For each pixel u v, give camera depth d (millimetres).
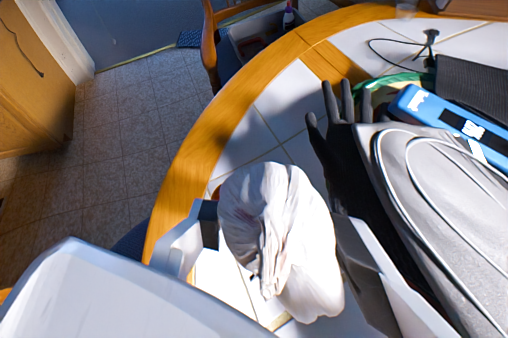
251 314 236
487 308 173
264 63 536
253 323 61
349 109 297
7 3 1254
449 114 259
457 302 176
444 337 65
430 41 410
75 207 976
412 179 201
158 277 71
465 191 198
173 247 86
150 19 2177
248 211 84
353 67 430
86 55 1805
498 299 174
